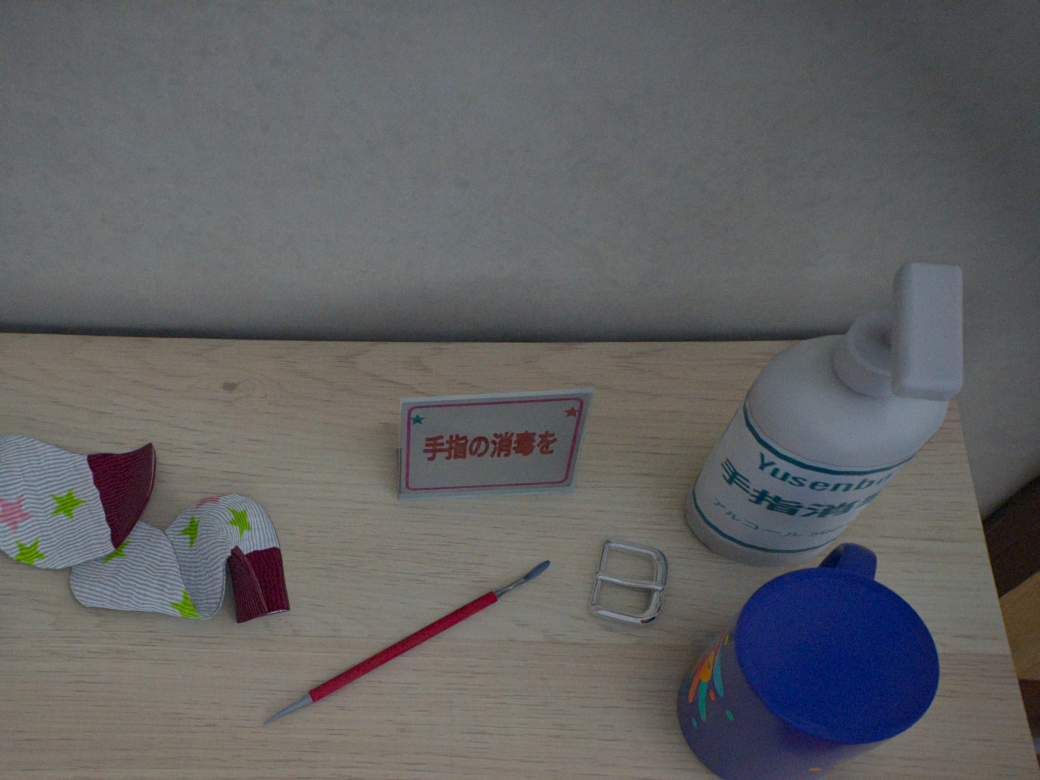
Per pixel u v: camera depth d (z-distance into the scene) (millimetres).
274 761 581
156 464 654
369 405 667
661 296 656
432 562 625
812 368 502
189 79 525
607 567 621
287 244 622
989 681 592
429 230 609
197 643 608
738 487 563
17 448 643
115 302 675
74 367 681
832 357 499
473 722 588
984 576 615
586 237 612
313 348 684
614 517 634
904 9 490
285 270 642
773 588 507
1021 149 559
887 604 503
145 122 549
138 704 595
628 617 604
